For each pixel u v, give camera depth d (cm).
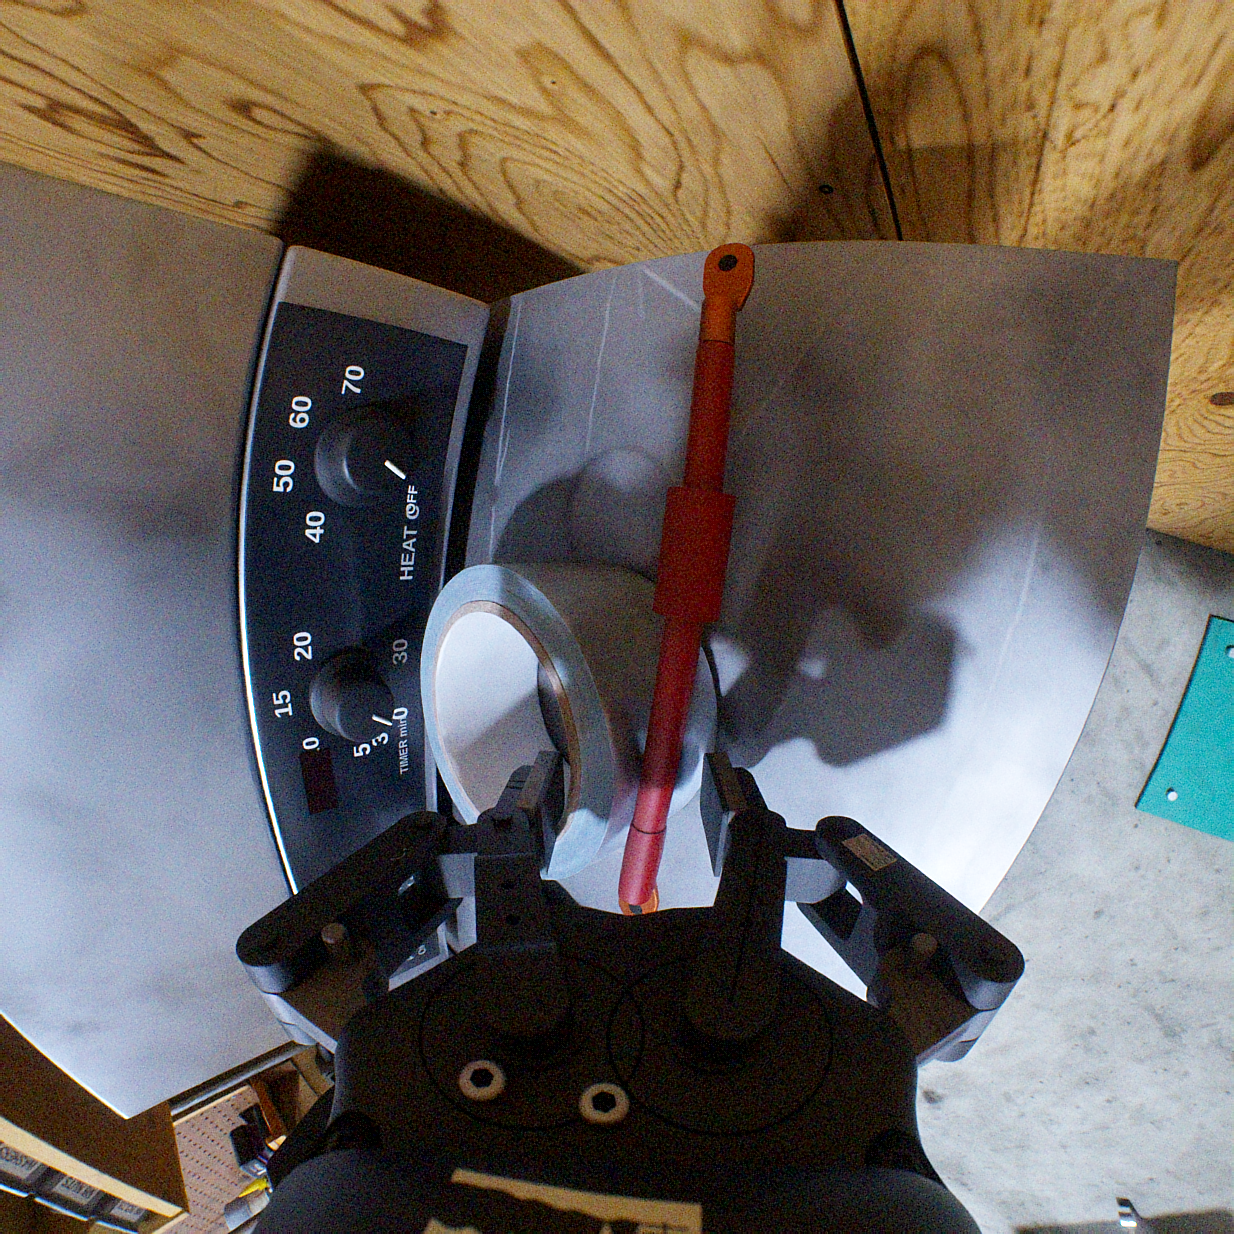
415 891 9.6
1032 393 8.0
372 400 15.9
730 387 9.4
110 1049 9.9
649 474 16.3
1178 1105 31.8
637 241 26.7
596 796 11.7
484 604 14.2
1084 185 8.8
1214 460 20.4
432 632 16.9
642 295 15.4
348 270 12.8
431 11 7.9
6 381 5.7
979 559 9.8
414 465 18.6
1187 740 41.1
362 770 20.6
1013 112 7.6
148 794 12.0
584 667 11.5
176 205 16.3
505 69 11.0
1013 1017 58.3
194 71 8.1
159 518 10.9
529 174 19.1
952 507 10.1
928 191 13.4
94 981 9.7
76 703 9.4
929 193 13.5
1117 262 5.6
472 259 31.3
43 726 8.5
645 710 12.3
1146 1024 39.6
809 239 21.4
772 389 13.0
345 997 5.2
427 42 9.3
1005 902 63.6
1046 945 56.3
